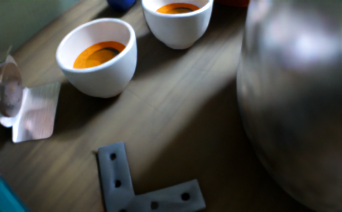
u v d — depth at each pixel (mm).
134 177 157
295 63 78
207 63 214
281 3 76
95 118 188
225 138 170
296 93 83
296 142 93
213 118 180
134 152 168
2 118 159
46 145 176
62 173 161
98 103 196
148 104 192
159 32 201
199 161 161
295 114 87
